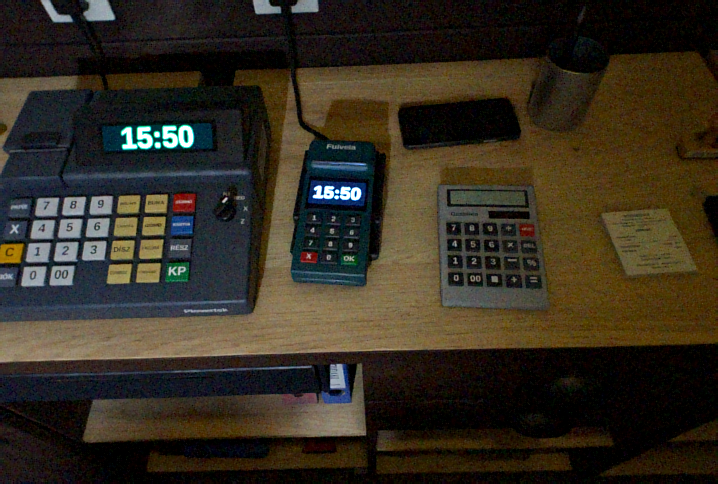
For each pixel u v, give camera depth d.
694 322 0.513
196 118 0.537
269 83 0.734
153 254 0.517
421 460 1.221
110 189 0.548
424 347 0.507
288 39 0.687
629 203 0.596
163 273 0.515
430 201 0.607
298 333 0.519
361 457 1.151
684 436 0.909
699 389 0.621
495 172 0.629
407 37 0.716
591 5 0.682
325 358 0.516
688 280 0.539
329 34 0.713
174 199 0.537
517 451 1.171
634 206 0.593
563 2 0.677
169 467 1.153
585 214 0.589
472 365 0.543
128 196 0.540
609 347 0.501
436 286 0.544
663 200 0.596
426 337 0.512
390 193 0.616
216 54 0.734
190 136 0.537
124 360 0.510
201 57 0.738
